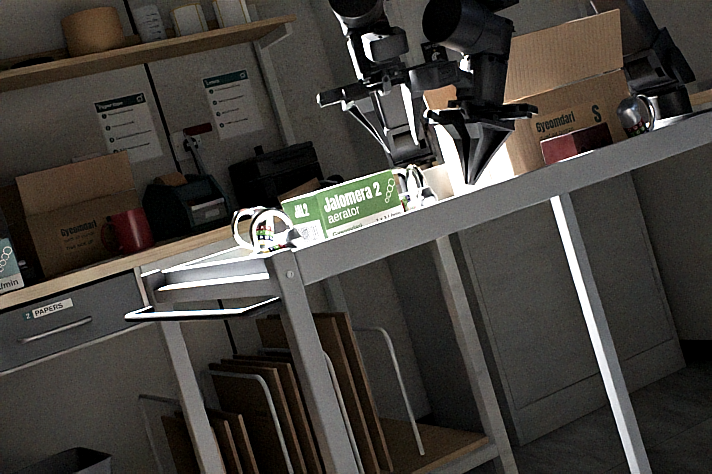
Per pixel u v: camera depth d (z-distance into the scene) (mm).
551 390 3133
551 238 3182
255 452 2797
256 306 1024
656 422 2937
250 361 2753
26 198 2517
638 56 1522
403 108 1651
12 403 2848
